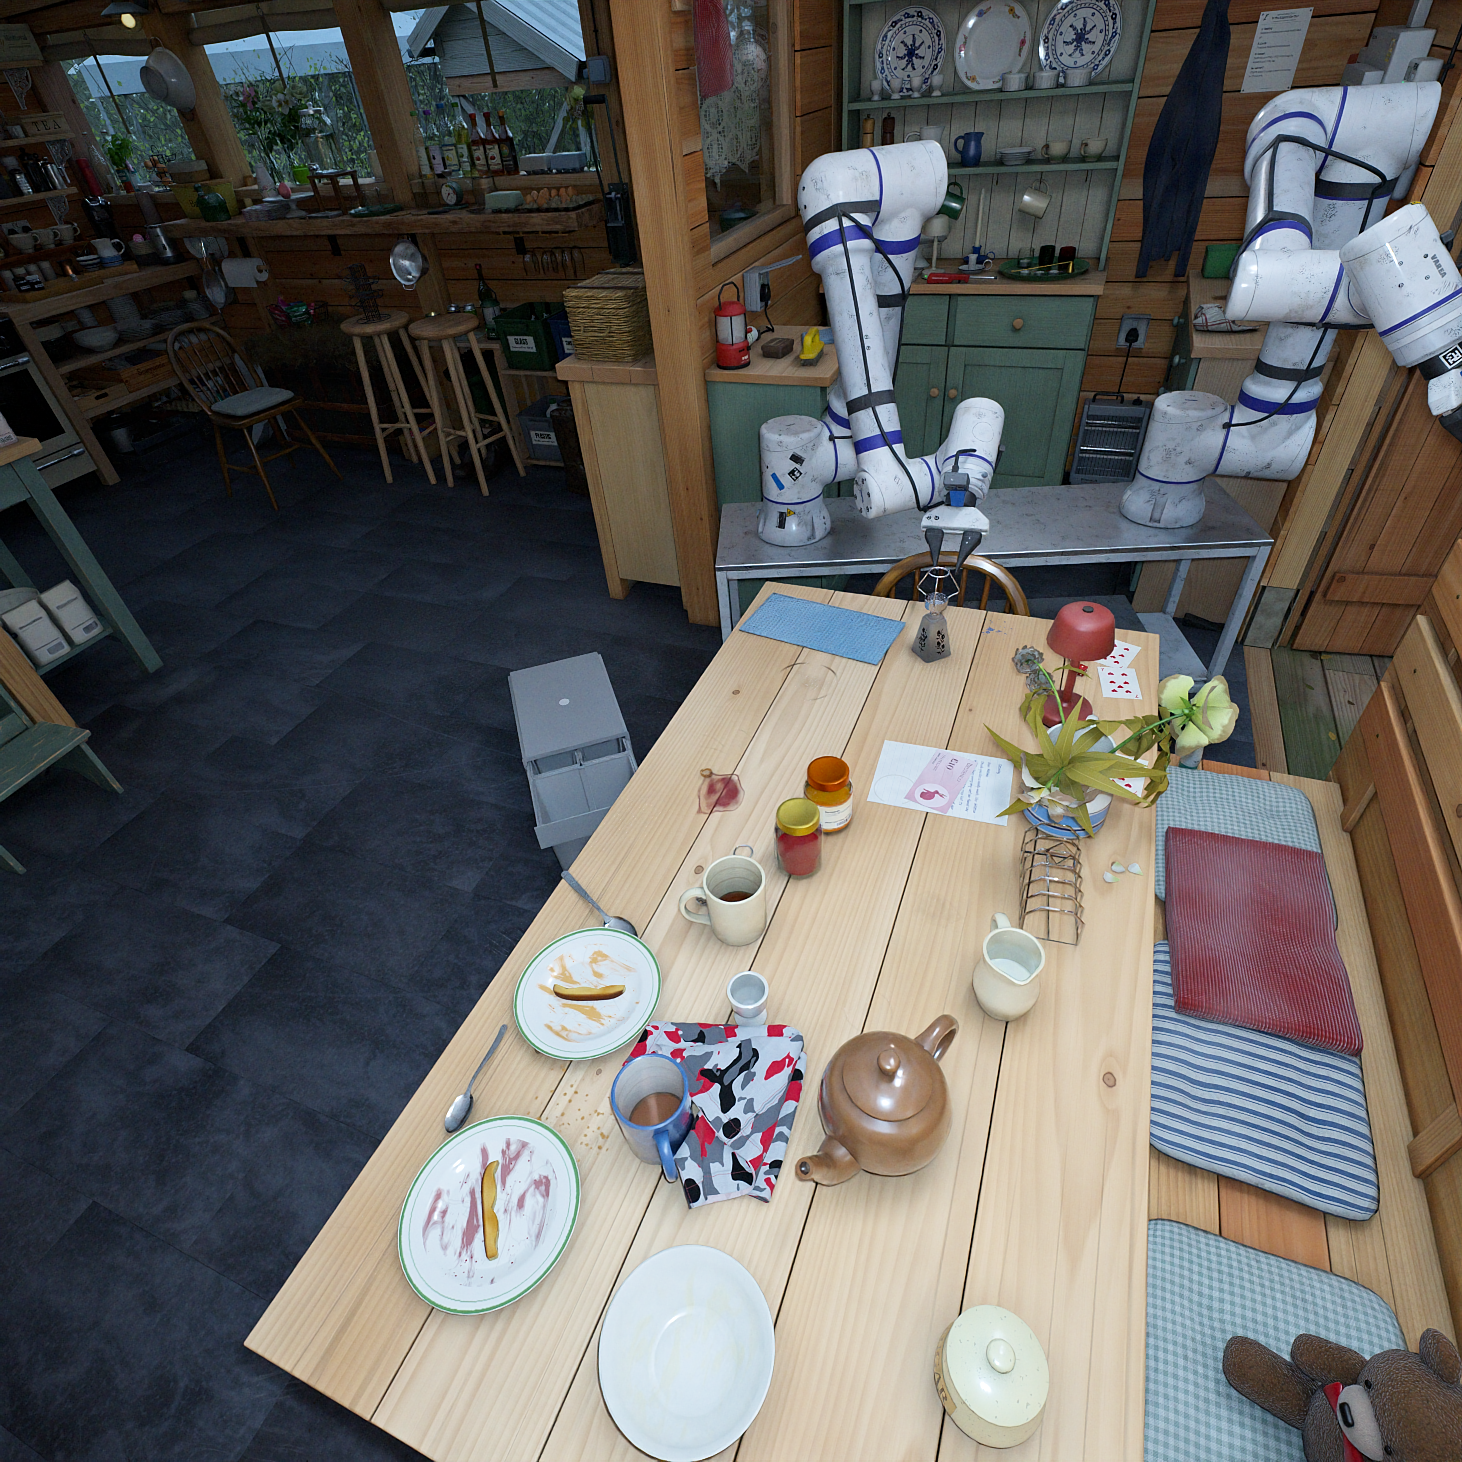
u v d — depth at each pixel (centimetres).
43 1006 200.6
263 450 494.0
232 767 265.5
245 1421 135.0
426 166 399.9
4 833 250.0
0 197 437.4
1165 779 108.7
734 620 260.5
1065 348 311.8
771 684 153.0
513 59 710.9
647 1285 76.8
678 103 210.2
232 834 241.6
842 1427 71.1
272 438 509.5
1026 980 91.2
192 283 504.5
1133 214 311.2
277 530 403.8
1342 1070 116.2
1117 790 98.8
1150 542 201.4
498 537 378.2
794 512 210.2
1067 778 103.8
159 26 402.0
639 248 381.2
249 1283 150.6
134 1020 195.5
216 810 250.2
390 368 399.7
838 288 159.2
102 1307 149.5
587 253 400.4
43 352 427.3
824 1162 79.3
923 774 131.4
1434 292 110.3
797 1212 84.3
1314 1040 118.2
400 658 306.8
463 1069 99.3
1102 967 102.9
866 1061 83.1
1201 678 226.6
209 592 359.5
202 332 507.6
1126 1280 77.6
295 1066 183.0
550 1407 73.8
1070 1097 91.0
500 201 367.3
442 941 206.0
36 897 228.6
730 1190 85.9
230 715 287.6
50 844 244.6
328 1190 162.0
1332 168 155.5
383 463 431.6
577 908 116.6
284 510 422.0
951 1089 92.7
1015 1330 68.7
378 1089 177.3
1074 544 203.6
